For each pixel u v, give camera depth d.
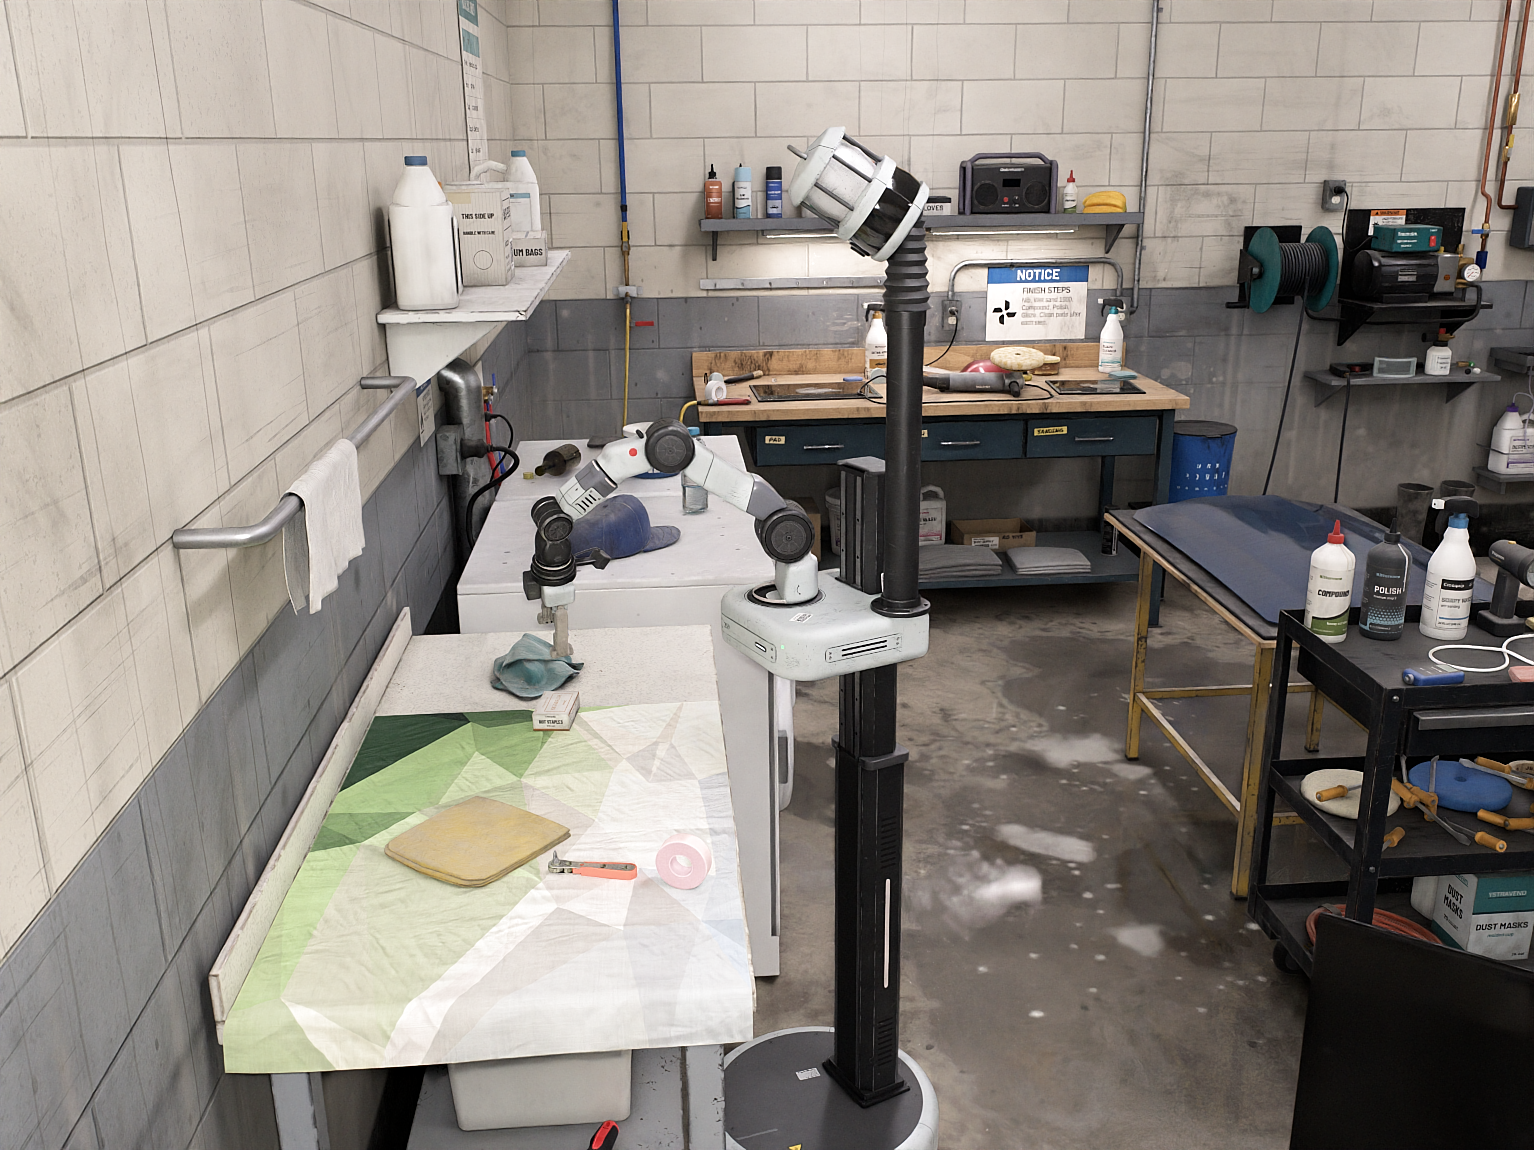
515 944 1.658
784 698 3.083
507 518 3.268
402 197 2.542
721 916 1.713
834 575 2.241
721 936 1.670
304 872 1.828
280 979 1.594
